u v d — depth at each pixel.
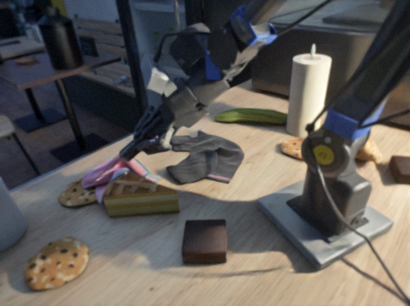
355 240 0.397
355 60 0.665
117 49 2.849
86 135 2.580
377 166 0.561
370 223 0.421
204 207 0.492
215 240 0.398
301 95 0.613
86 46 2.011
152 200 0.466
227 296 0.359
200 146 0.641
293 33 0.737
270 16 0.371
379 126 0.690
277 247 0.416
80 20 3.115
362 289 0.357
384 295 0.349
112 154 0.649
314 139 0.354
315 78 0.585
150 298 0.362
